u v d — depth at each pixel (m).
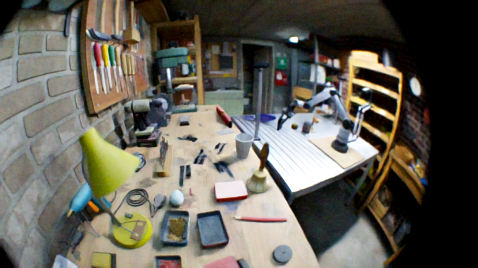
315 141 0.888
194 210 0.369
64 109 0.294
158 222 0.331
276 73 3.009
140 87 0.888
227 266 0.180
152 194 0.426
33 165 0.166
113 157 0.177
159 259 0.233
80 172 0.359
